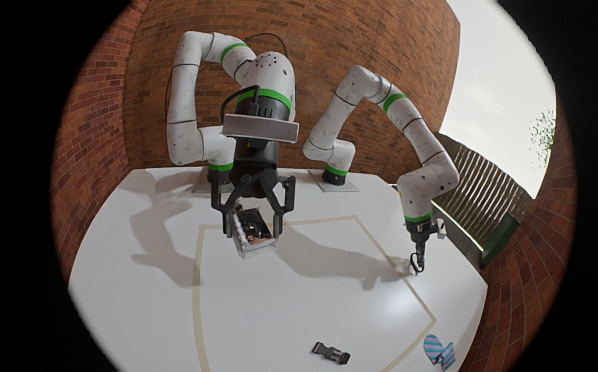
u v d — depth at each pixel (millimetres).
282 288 336
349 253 493
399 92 464
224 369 119
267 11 785
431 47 1549
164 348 83
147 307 133
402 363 169
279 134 166
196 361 104
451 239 2067
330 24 1097
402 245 584
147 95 744
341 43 1313
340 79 1645
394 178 3445
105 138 424
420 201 367
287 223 546
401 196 414
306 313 292
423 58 1707
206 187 564
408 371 142
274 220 239
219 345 163
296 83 1504
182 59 229
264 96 197
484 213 2033
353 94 474
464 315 259
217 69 1045
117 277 117
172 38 505
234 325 217
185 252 314
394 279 423
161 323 128
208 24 628
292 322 265
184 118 345
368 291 374
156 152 1169
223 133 142
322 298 336
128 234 234
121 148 758
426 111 2578
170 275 239
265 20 866
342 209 714
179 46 194
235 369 129
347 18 1064
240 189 210
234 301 267
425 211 370
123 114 624
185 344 124
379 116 2226
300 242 487
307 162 2232
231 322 221
